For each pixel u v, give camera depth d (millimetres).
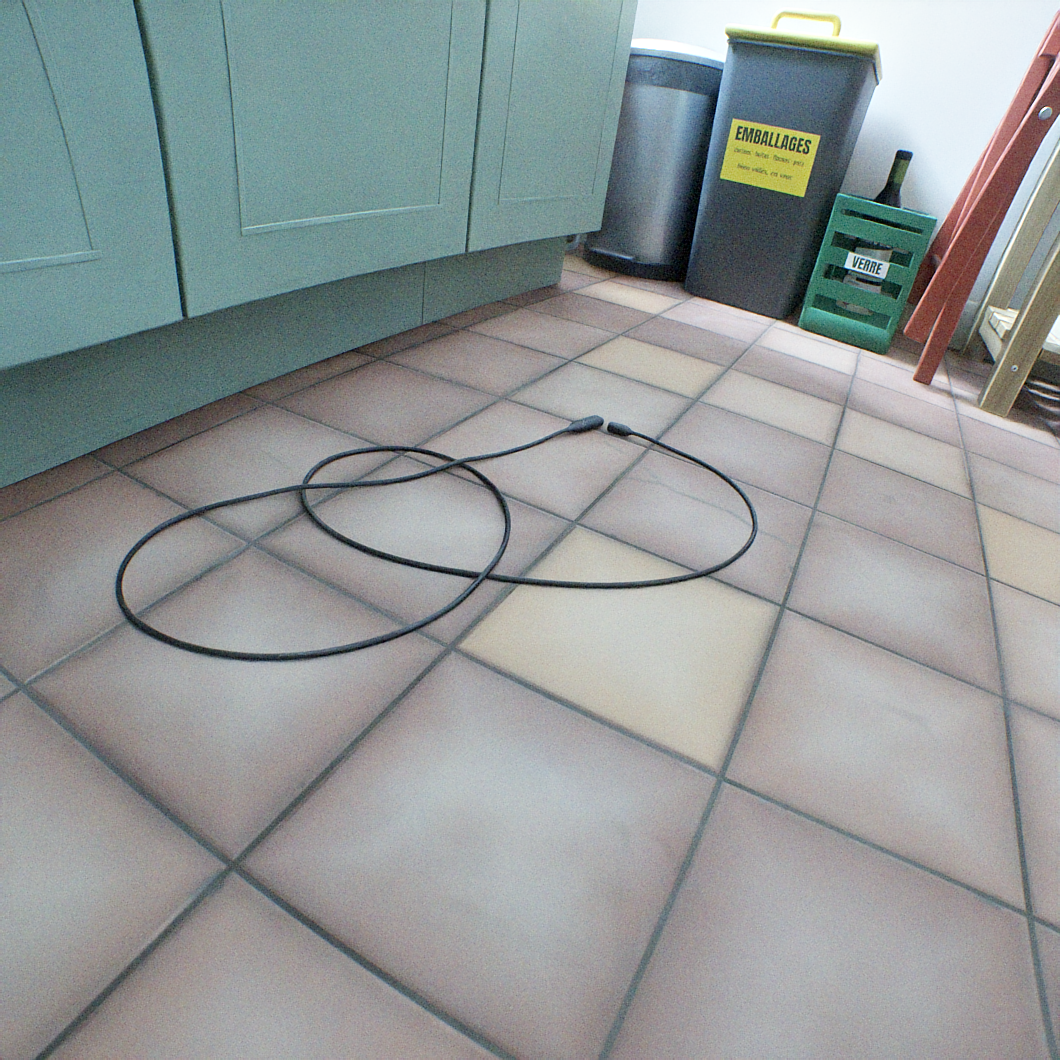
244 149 424
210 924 220
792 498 561
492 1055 199
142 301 406
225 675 319
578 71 768
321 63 448
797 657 390
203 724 292
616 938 239
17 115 303
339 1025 200
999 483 673
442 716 320
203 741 285
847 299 1036
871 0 1036
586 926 242
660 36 1216
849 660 394
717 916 251
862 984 231
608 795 295
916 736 346
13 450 415
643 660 372
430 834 267
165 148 377
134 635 330
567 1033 208
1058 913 264
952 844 289
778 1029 216
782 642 400
